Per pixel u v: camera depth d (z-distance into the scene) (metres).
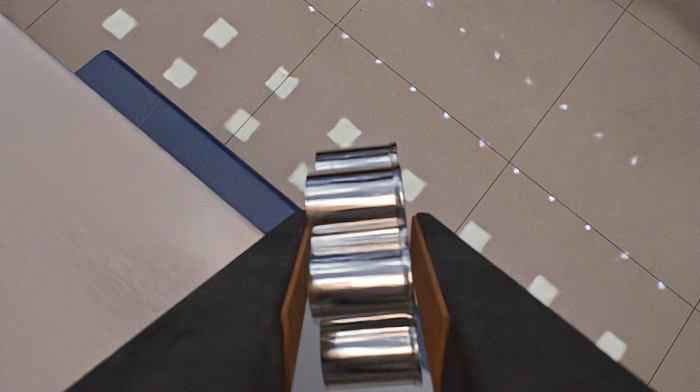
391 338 0.114
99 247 0.275
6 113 0.287
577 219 1.177
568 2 1.298
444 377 0.084
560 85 1.247
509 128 1.212
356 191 0.114
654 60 1.281
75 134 0.287
